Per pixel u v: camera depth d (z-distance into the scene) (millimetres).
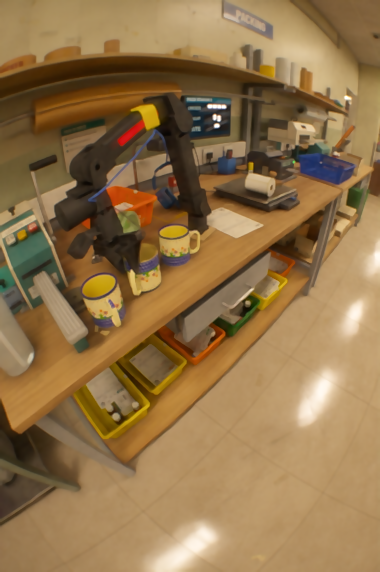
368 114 3158
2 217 531
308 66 1598
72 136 736
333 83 2140
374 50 1677
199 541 682
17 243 473
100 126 803
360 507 718
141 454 1007
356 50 1977
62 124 563
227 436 1100
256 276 869
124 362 1207
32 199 728
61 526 619
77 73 509
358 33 1355
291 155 2000
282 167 1252
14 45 279
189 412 1198
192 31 754
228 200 1033
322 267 2159
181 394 1094
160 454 1016
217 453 1032
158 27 635
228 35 897
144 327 508
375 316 1695
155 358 1181
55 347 455
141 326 510
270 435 1095
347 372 1347
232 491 882
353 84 2687
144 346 1289
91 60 415
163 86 720
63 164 782
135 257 514
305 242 1894
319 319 1684
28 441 794
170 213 928
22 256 468
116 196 964
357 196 2797
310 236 2098
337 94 2368
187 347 1298
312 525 703
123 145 409
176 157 569
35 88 490
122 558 563
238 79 1079
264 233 812
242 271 783
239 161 1580
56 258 538
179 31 715
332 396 1236
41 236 509
